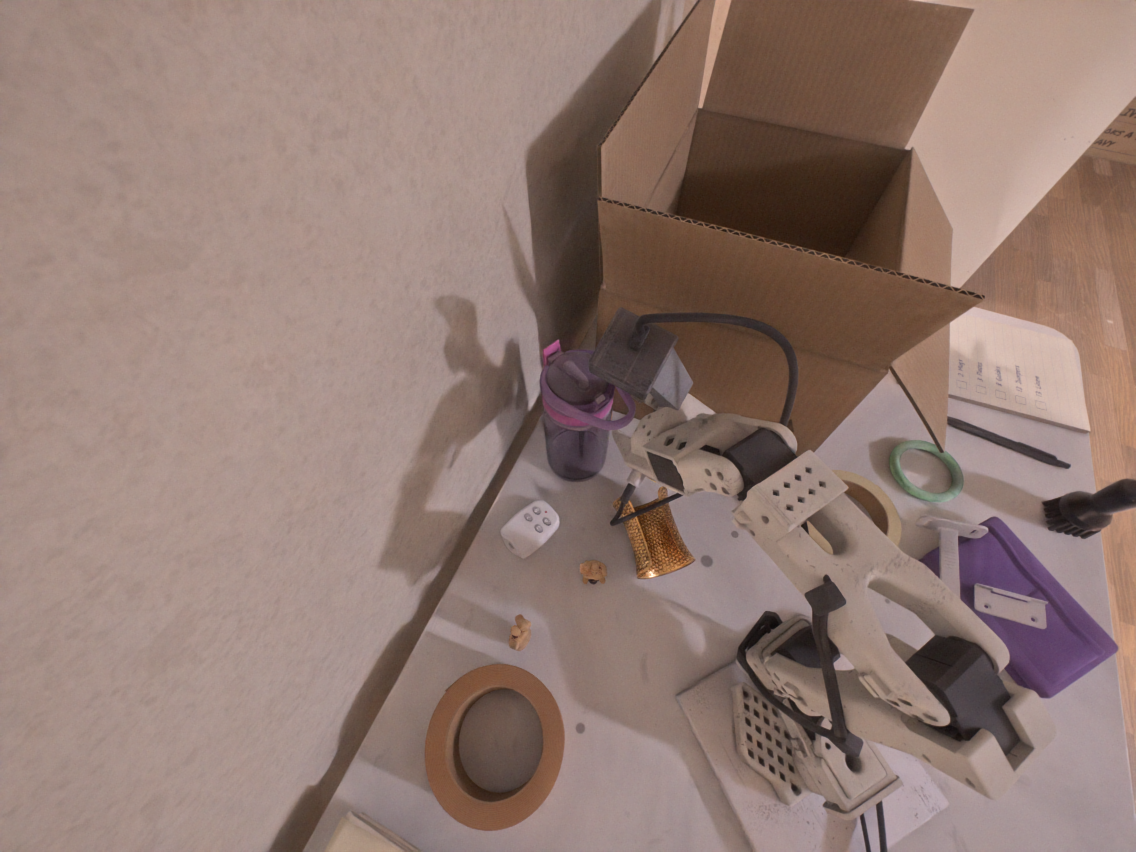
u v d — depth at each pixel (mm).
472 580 497
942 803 391
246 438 221
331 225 223
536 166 394
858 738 276
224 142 168
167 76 147
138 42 138
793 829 384
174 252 166
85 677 189
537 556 509
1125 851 384
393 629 452
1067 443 571
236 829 324
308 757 384
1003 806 399
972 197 1435
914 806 391
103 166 140
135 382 169
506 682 405
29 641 166
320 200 213
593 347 652
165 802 254
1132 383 1507
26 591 160
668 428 342
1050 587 467
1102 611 476
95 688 195
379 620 417
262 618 274
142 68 141
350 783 412
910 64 513
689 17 443
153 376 174
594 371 310
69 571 170
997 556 478
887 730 253
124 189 147
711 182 666
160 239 160
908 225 479
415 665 457
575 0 359
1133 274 1750
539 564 504
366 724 471
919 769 403
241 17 160
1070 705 436
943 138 1348
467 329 382
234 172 175
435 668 456
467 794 367
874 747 353
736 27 547
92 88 132
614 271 400
